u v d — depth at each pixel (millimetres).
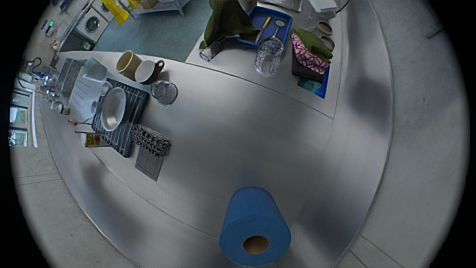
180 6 1294
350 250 159
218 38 468
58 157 228
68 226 103
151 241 275
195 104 469
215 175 452
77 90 514
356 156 274
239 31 435
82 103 501
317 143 448
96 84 502
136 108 446
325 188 355
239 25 409
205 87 471
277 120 457
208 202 446
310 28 466
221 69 474
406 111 141
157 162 457
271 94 463
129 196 408
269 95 463
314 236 286
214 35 428
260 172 448
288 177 444
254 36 470
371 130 241
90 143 408
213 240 412
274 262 364
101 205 264
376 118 230
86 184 280
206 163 455
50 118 309
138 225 304
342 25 469
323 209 316
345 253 166
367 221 164
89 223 176
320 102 456
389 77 188
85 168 340
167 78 480
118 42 1530
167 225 384
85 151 431
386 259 69
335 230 229
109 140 470
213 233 438
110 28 1598
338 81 459
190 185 452
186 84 475
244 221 247
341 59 466
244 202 321
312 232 305
